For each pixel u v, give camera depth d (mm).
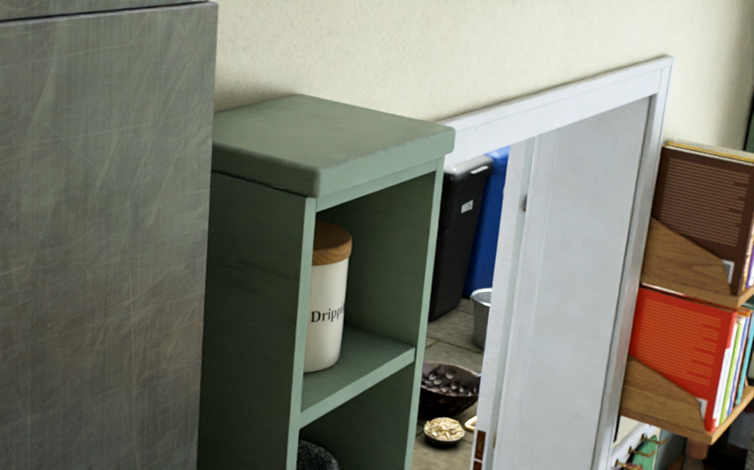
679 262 2672
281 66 1415
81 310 873
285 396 1219
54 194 824
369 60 1575
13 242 802
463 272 6912
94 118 839
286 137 1242
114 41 838
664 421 2773
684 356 2733
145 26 861
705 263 2642
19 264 811
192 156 939
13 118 777
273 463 1246
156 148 901
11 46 762
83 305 874
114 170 868
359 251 1444
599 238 2666
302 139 1240
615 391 2770
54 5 791
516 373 2862
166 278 947
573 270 2715
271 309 1204
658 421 2780
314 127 1295
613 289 2675
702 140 2947
